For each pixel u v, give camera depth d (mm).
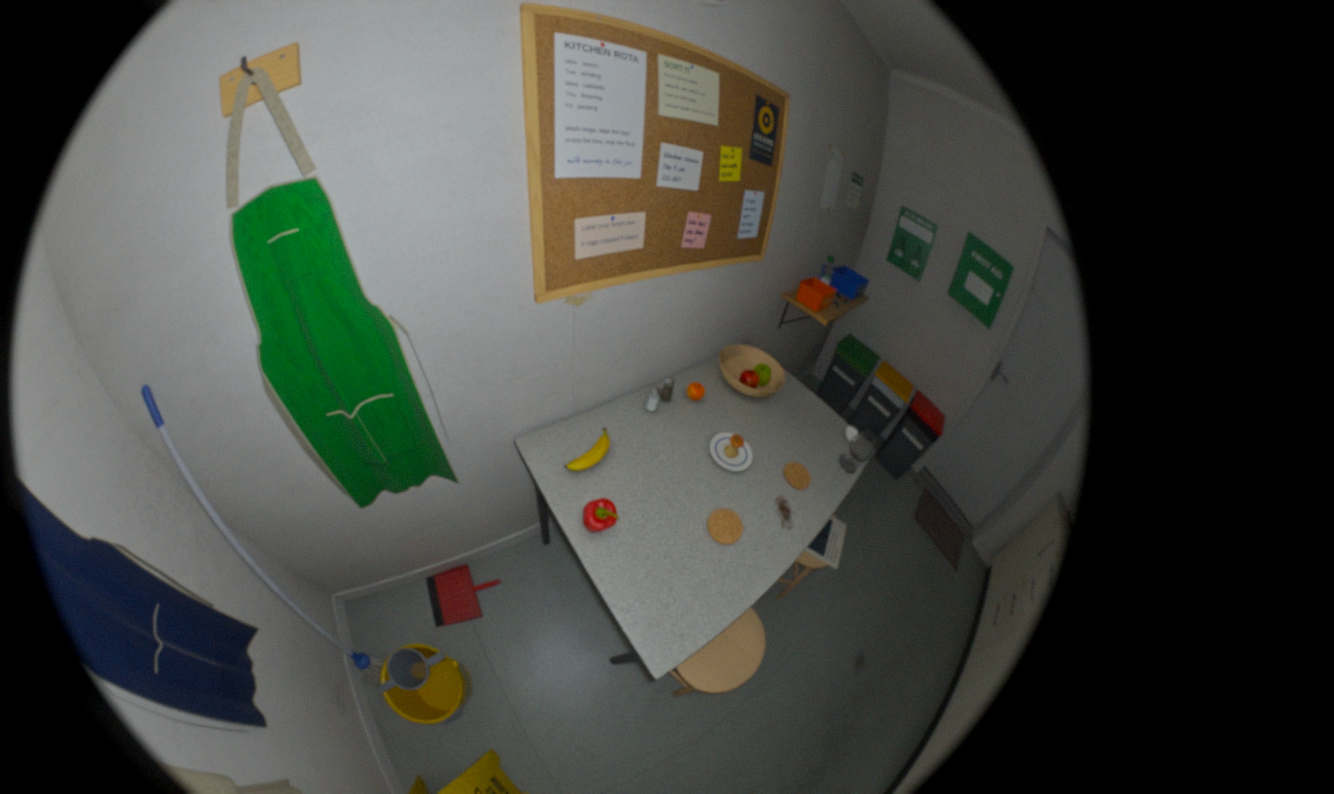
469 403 813
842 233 1224
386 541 1009
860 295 1287
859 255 1523
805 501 716
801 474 776
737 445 810
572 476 845
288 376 503
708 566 634
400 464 786
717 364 1173
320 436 612
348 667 850
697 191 699
